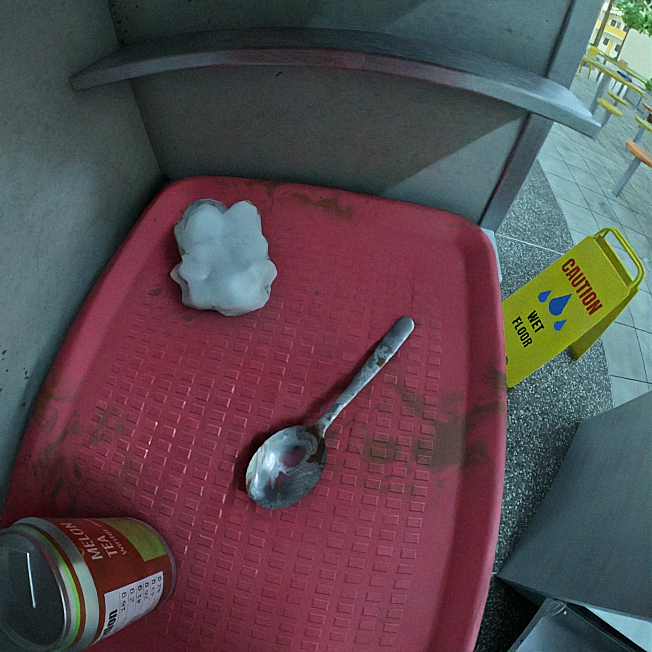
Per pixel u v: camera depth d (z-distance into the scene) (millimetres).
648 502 407
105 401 220
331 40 160
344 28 184
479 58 167
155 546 148
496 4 136
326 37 165
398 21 170
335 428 218
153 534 158
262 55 157
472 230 293
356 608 158
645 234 1555
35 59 126
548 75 167
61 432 203
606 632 403
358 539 182
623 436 653
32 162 167
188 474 198
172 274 248
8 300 177
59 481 185
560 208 1555
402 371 239
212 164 327
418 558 174
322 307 265
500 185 275
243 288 228
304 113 260
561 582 474
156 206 304
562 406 986
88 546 98
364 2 162
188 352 243
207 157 319
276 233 304
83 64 172
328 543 180
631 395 995
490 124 226
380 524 186
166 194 313
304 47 151
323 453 199
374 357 238
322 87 234
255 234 253
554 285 841
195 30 192
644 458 510
